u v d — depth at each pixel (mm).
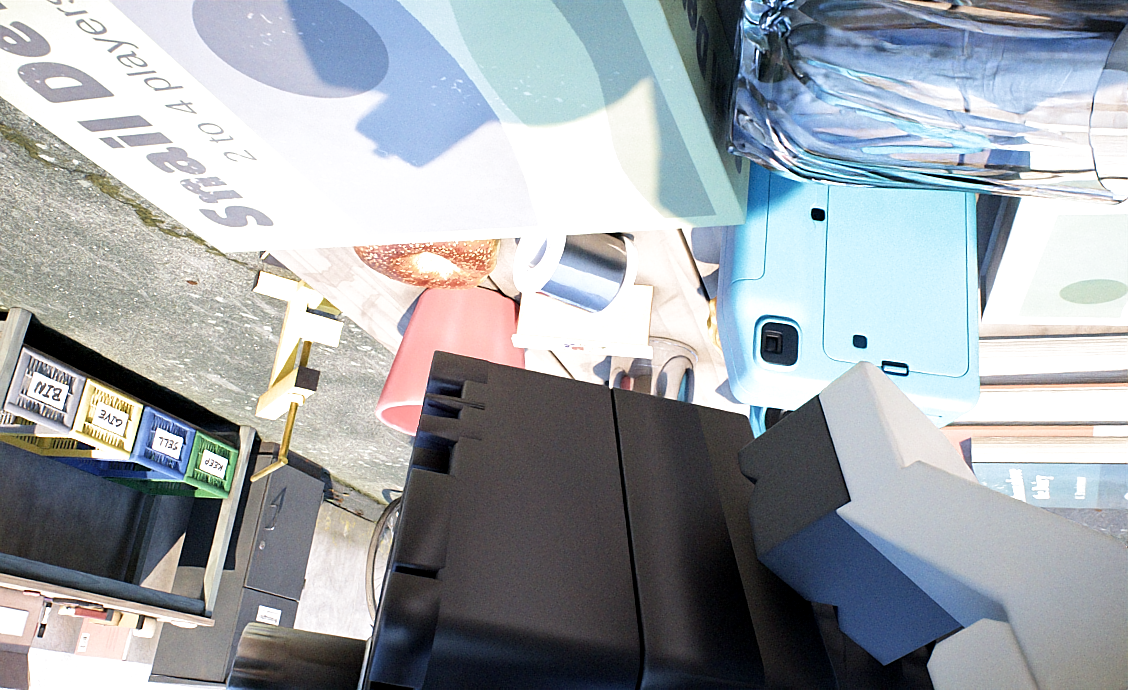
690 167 440
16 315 3238
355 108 428
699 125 410
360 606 6163
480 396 107
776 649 84
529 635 79
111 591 3626
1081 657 59
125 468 4104
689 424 113
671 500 99
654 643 81
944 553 71
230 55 403
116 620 3804
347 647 96
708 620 85
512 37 371
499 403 107
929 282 512
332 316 3007
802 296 501
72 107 455
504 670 79
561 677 79
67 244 2731
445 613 79
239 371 3634
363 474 5025
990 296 590
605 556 89
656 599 86
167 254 2714
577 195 474
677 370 797
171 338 3372
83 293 3068
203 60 409
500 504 92
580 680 79
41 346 3634
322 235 548
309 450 4669
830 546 85
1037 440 704
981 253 617
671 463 105
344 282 771
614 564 89
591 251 607
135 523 4374
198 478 4079
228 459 4252
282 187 502
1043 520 67
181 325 3239
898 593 88
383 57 392
